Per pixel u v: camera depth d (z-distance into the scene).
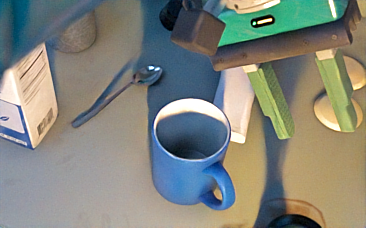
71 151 0.619
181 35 0.339
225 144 0.524
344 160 0.638
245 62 0.416
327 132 0.662
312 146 0.647
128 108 0.663
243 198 0.597
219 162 0.526
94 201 0.582
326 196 0.607
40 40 0.164
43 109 0.599
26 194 0.582
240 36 0.404
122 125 0.647
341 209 0.598
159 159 0.532
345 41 0.372
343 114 0.423
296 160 0.633
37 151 0.616
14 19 0.141
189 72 0.706
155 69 0.697
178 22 0.345
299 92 0.699
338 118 0.427
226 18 0.400
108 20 0.756
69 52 0.707
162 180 0.558
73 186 0.592
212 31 0.340
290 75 0.716
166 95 0.680
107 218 0.571
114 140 0.633
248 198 0.598
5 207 0.571
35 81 0.557
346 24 0.369
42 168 0.603
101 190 0.591
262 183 0.611
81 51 0.716
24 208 0.571
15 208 0.571
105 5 0.774
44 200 0.579
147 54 0.721
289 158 0.635
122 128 0.644
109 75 0.694
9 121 0.581
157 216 0.577
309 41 0.384
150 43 0.734
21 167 0.602
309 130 0.662
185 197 0.567
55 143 0.624
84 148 0.623
